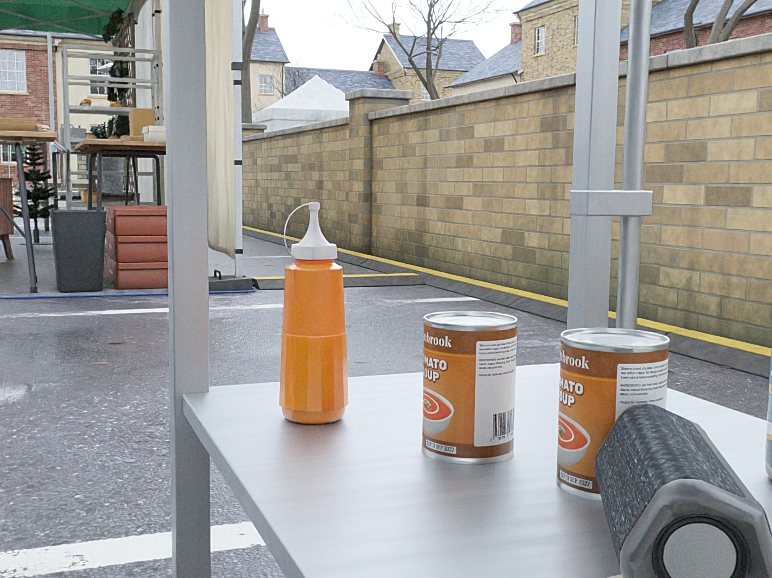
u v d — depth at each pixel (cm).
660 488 44.6
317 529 57.9
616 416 62.7
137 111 593.6
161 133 514.8
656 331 315.0
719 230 311.1
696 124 320.4
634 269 112.1
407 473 69.2
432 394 72.5
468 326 70.3
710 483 44.4
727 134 306.3
